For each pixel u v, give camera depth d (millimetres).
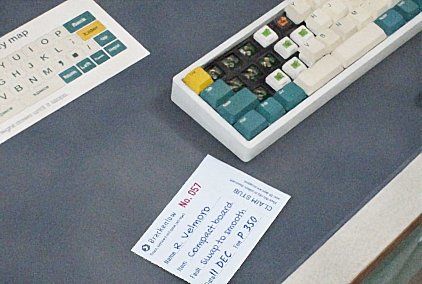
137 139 936
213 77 964
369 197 907
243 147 910
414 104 965
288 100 928
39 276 857
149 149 930
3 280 854
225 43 963
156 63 985
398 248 959
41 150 926
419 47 1004
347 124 950
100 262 865
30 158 921
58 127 941
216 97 924
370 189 911
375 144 939
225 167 919
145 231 883
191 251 871
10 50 989
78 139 934
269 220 888
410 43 1006
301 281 863
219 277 856
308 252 875
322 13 983
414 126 951
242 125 911
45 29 1005
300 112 933
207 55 955
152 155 926
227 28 1011
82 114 950
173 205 897
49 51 989
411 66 990
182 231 882
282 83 946
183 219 889
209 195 902
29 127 940
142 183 909
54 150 927
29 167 916
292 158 928
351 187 912
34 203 896
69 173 914
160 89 968
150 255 869
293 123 938
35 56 986
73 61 983
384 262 951
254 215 891
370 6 991
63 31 1004
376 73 984
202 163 922
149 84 971
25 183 907
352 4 992
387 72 985
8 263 863
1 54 986
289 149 933
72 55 987
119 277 858
